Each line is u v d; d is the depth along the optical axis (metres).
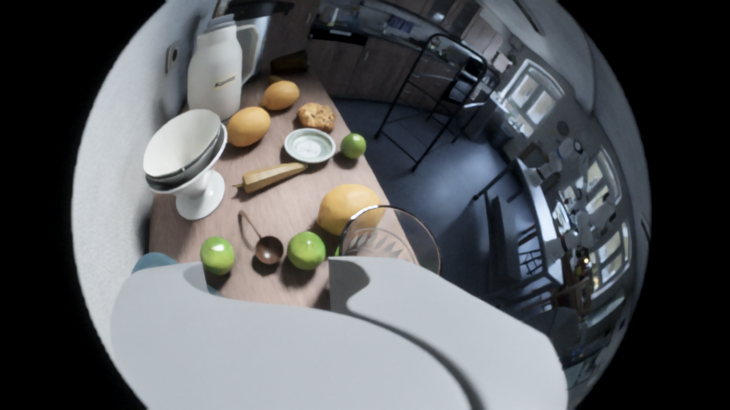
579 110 1.338
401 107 2.587
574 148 0.792
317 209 0.322
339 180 0.367
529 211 2.615
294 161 0.356
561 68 1.058
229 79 0.262
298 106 0.449
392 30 1.799
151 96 0.144
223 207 0.266
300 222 0.301
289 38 1.180
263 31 0.327
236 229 0.259
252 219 0.276
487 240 1.778
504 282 1.284
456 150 2.475
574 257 1.144
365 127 2.003
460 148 2.565
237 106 0.348
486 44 1.815
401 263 0.060
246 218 0.250
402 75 2.038
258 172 0.285
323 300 0.255
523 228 2.234
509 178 2.853
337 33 1.301
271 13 0.281
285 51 1.296
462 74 2.190
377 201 0.287
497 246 1.449
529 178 1.301
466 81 2.339
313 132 0.385
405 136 2.169
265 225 0.279
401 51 1.692
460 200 1.920
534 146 2.656
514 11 0.652
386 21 1.641
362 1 1.258
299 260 0.231
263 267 0.249
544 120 2.284
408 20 1.631
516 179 3.017
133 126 0.113
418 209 1.643
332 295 0.083
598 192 1.489
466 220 1.800
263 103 0.372
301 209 0.313
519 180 3.081
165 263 0.104
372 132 1.993
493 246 1.440
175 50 0.144
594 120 1.019
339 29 1.253
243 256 0.245
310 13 0.993
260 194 0.300
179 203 0.230
